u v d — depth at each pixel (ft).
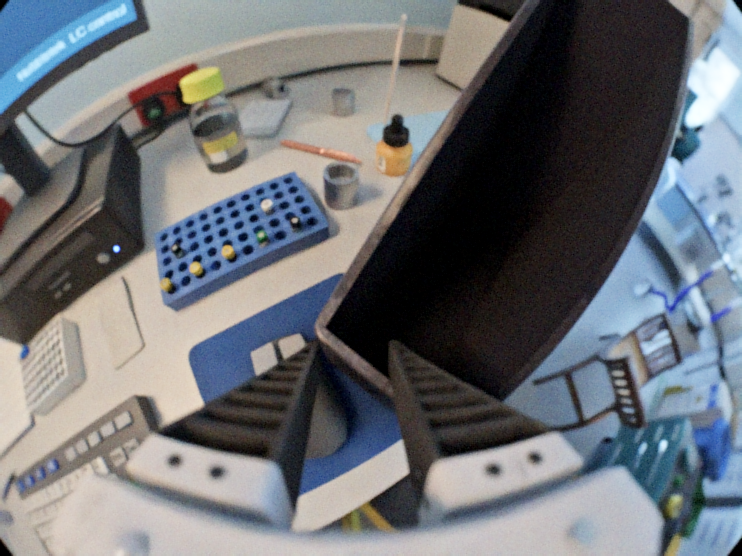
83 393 0.506
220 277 0.731
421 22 1.676
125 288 0.701
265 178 1.029
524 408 3.379
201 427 0.176
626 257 5.439
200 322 0.720
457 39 1.424
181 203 0.928
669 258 6.116
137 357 0.625
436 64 2.095
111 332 0.630
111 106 0.816
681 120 1.495
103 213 0.551
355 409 0.659
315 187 1.028
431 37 1.695
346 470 0.575
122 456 0.411
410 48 1.756
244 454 0.183
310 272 0.848
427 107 1.502
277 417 0.209
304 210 0.902
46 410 0.396
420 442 0.199
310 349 0.382
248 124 1.174
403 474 0.590
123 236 0.672
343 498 0.542
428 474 0.166
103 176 0.597
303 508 0.513
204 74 0.660
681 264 4.970
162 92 0.907
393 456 0.613
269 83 1.280
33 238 0.428
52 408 0.423
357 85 1.568
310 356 0.352
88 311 0.647
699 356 4.135
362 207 1.001
